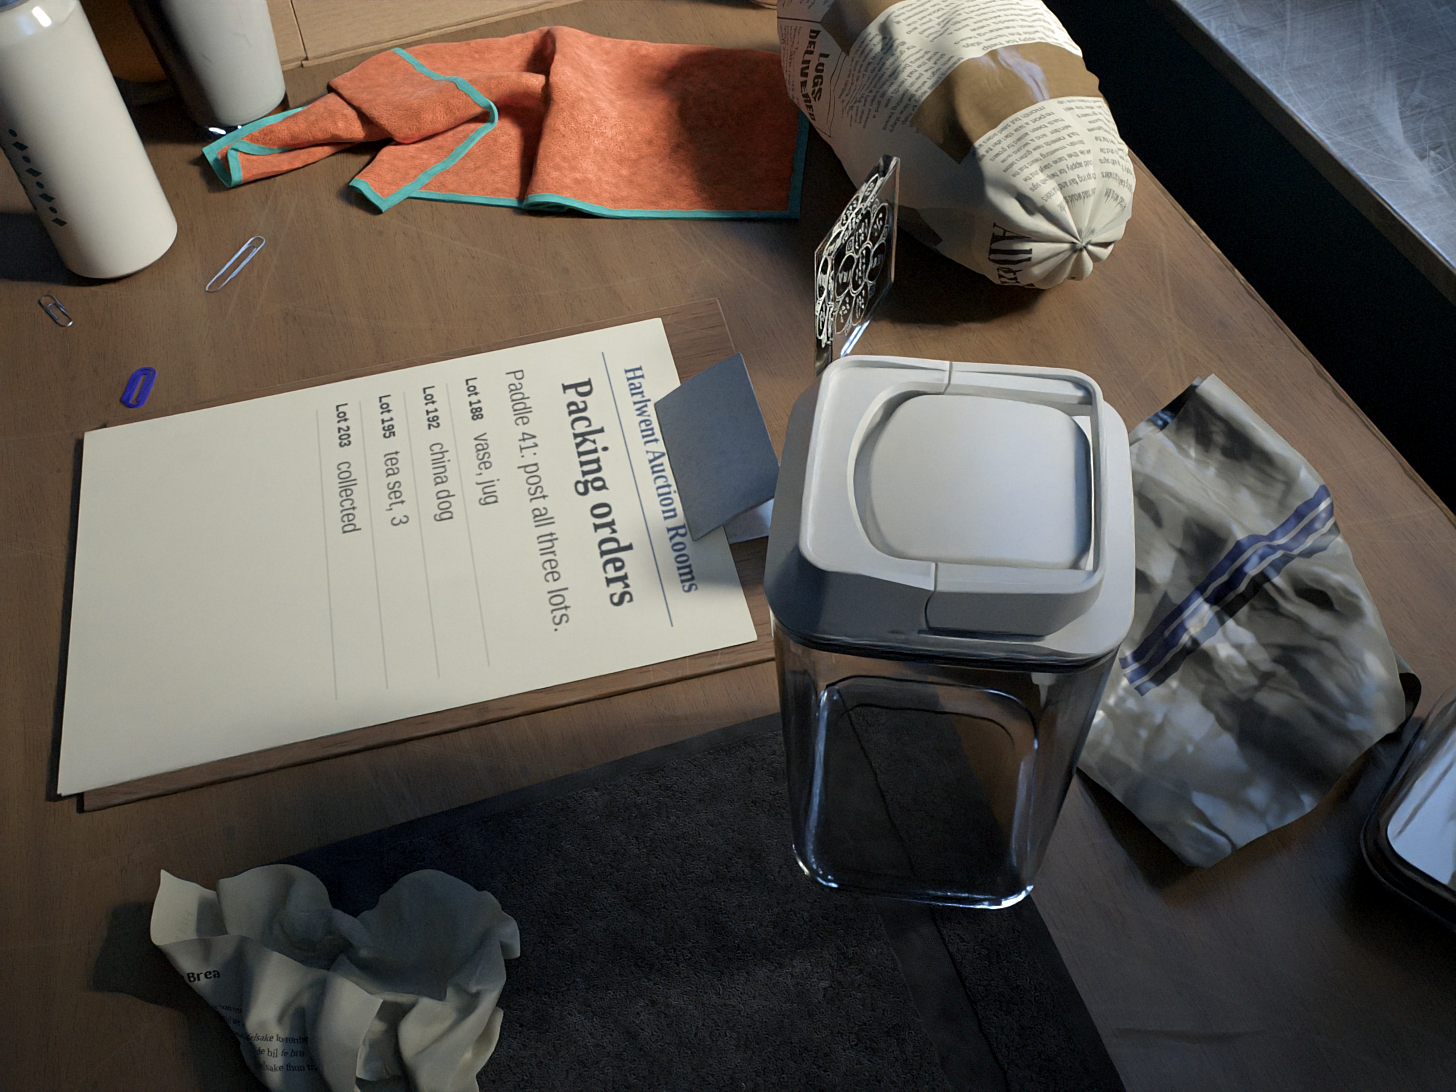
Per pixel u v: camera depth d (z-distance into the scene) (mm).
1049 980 513
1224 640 583
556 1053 508
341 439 703
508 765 588
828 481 410
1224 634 583
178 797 589
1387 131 869
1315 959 515
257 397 728
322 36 926
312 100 897
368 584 646
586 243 792
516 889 549
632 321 744
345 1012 489
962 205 689
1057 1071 493
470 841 563
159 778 591
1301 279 976
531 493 673
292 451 701
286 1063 498
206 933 545
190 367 751
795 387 712
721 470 657
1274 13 955
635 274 773
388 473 687
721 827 559
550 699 602
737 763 577
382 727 599
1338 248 929
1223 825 530
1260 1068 493
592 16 935
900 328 733
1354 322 935
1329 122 878
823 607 392
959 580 385
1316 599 573
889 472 415
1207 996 510
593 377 719
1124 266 751
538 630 624
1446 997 504
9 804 592
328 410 717
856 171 762
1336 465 658
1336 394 684
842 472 412
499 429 701
